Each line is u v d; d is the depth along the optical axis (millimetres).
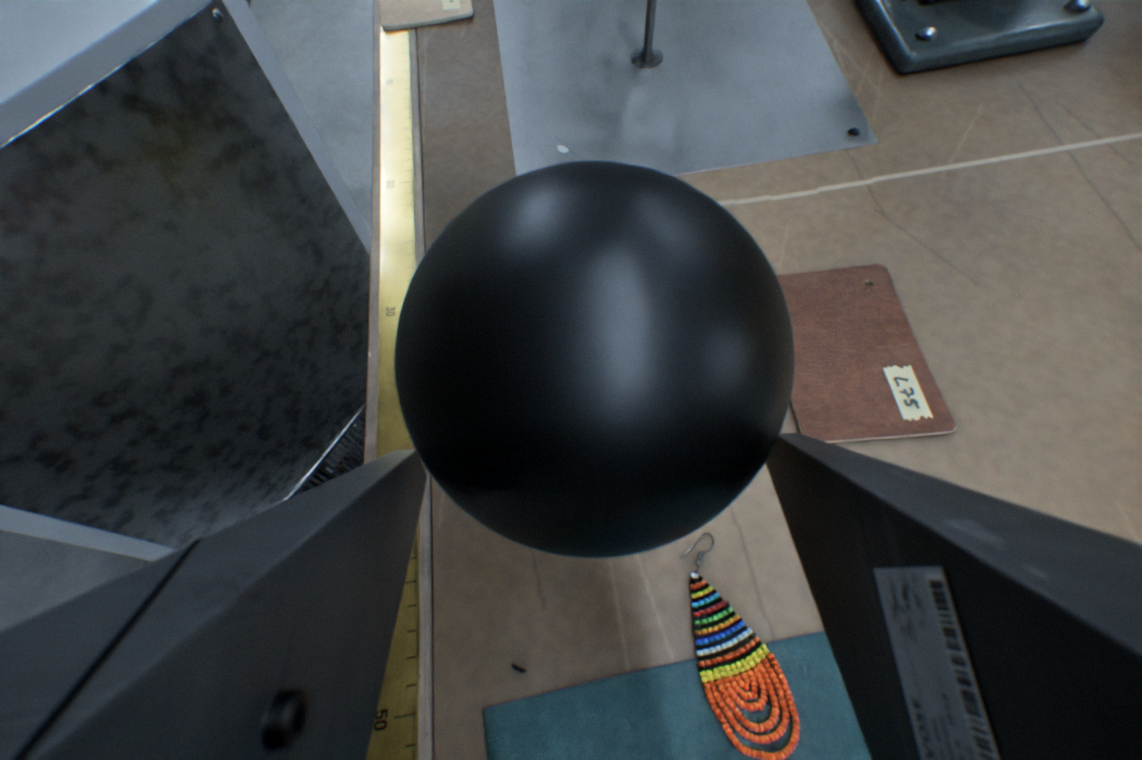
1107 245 325
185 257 587
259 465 816
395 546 115
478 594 257
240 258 641
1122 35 398
